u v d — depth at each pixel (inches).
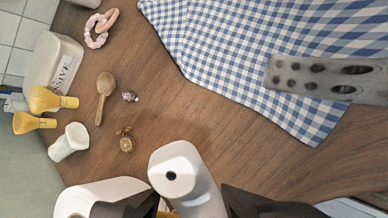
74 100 17.20
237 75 7.29
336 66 4.39
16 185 16.18
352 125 4.18
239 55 7.26
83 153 15.96
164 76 10.60
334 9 4.55
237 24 7.36
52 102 15.62
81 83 17.40
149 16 11.45
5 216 13.42
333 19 4.55
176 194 3.85
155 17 11.11
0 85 24.66
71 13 20.26
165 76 10.55
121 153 12.58
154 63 11.26
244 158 6.60
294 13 5.26
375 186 3.98
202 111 8.56
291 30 5.38
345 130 4.24
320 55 4.68
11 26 22.34
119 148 12.79
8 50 23.83
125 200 4.62
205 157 8.10
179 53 9.50
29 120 18.22
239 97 7.12
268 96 6.09
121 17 14.00
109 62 14.64
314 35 4.81
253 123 6.52
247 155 6.52
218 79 8.03
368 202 17.03
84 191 9.41
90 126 15.65
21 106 21.94
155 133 10.66
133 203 4.34
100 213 3.78
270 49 6.11
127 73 13.01
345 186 4.18
